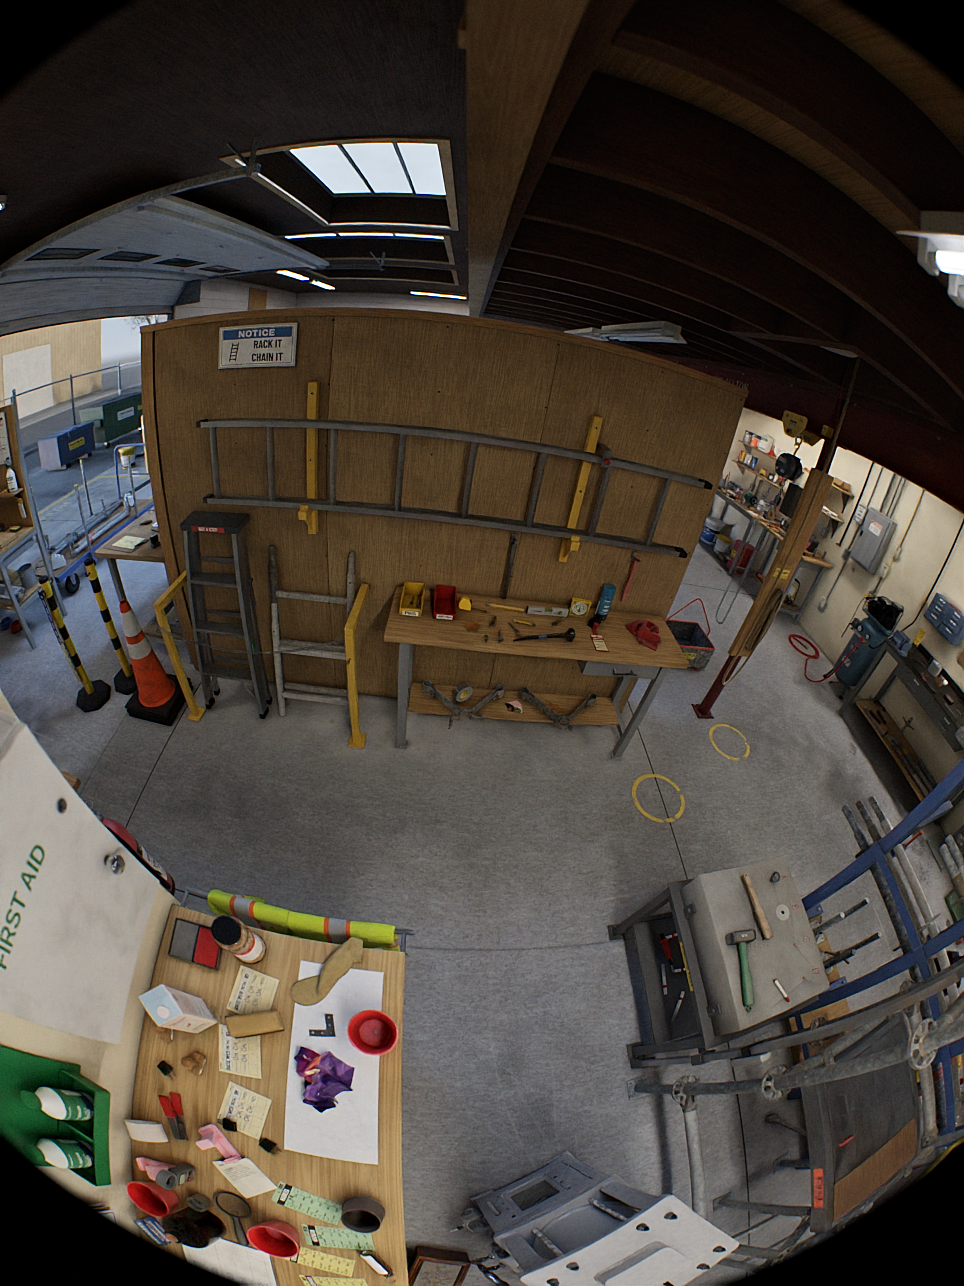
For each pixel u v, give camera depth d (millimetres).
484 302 2762
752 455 5578
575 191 731
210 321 1402
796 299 846
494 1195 511
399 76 714
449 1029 1205
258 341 1493
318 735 2375
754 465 5400
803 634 4370
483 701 2494
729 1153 560
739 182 432
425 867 1839
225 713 2344
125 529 2287
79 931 307
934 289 445
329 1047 584
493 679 2658
